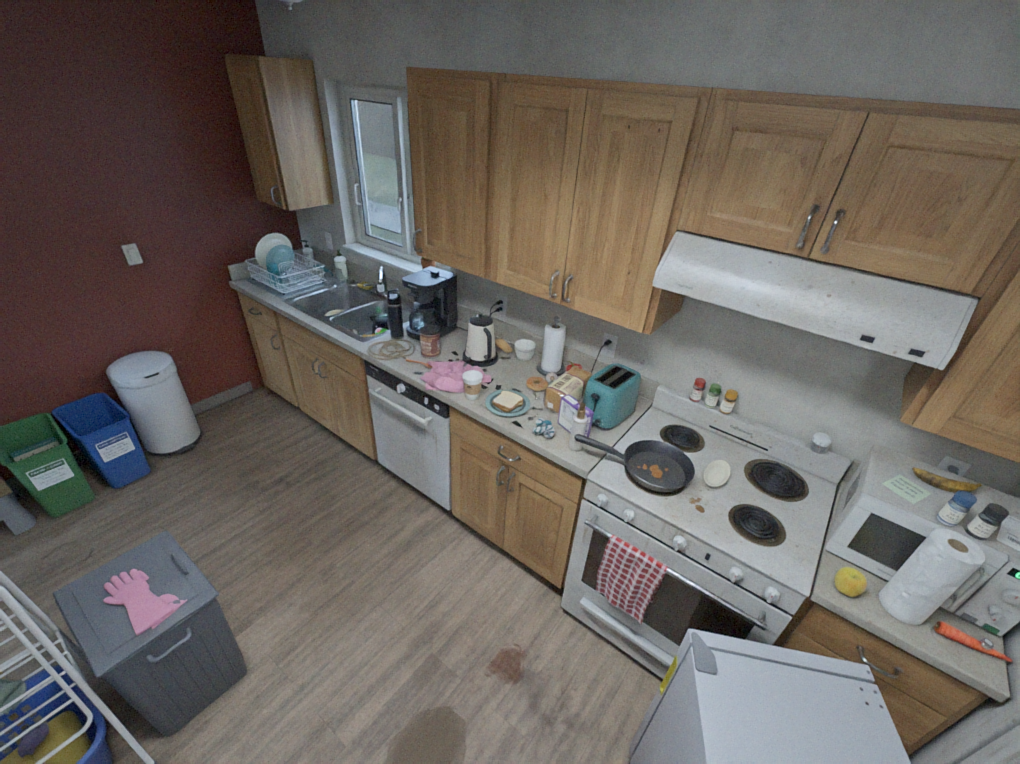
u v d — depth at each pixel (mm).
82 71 2273
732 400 1938
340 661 2025
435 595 2303
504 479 2147
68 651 1570
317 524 2615
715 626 1935
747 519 1615
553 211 1732
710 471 1799
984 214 1062
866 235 1209
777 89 1450
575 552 1977
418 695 1933
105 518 2567
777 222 1318
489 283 2519
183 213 2827
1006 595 1226
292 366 3053
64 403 2722
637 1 1576
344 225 3091
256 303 2983
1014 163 1004
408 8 2117
